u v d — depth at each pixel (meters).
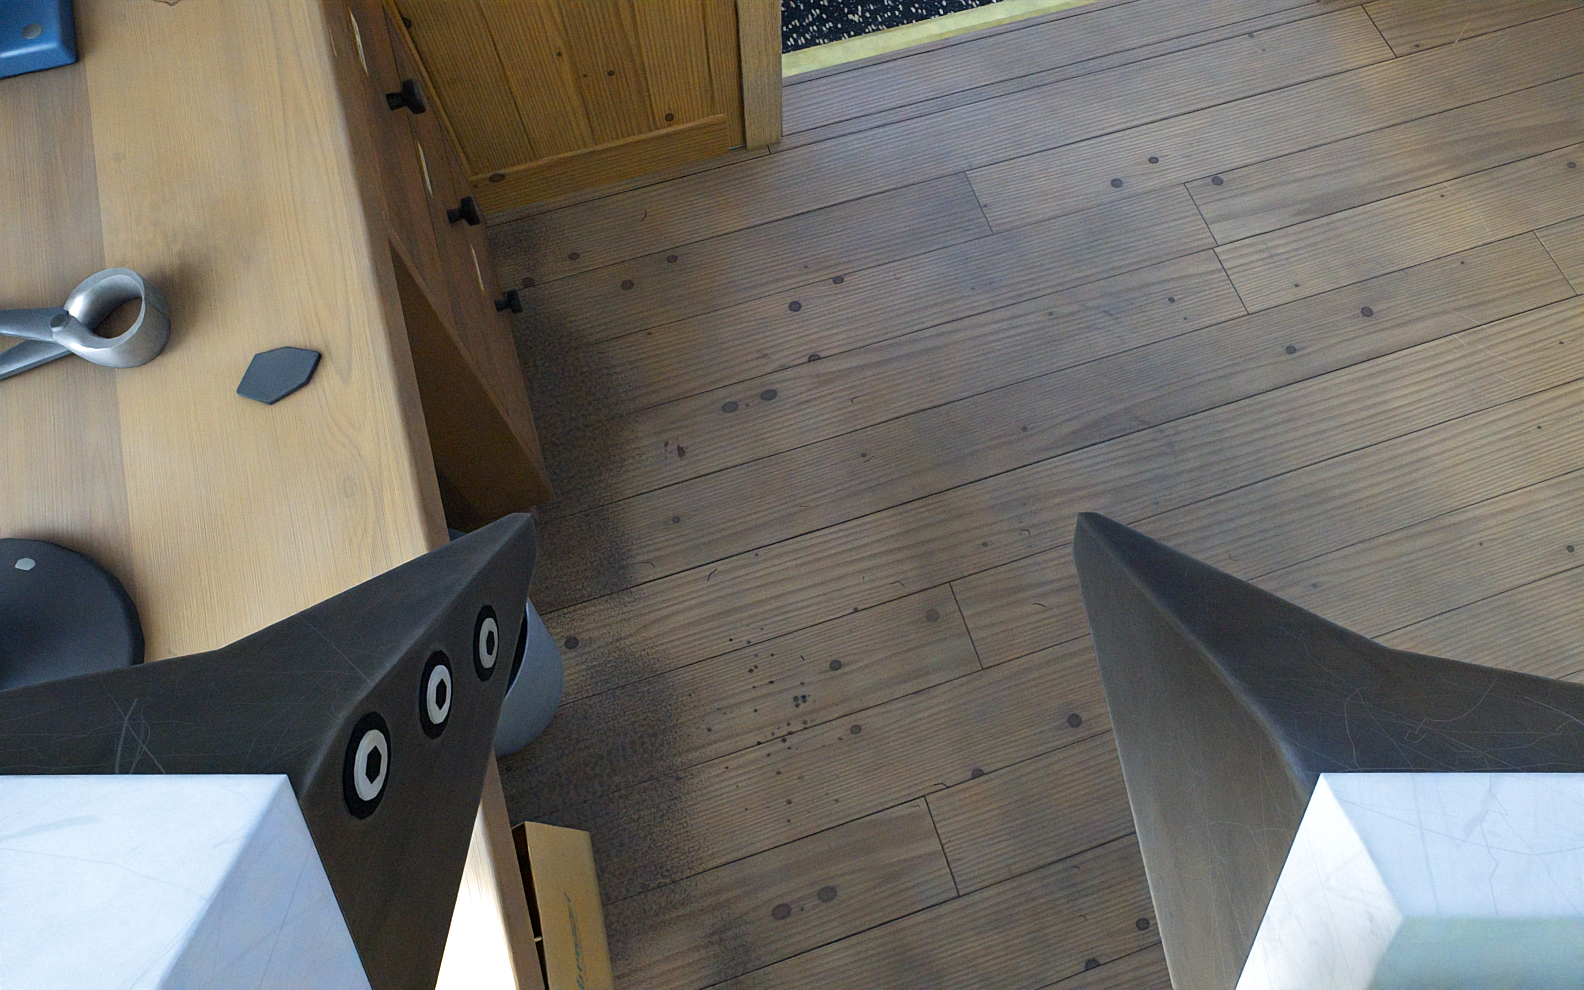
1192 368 1.564
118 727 0.074
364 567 0.504
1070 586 1.437
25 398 0.535
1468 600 1.435
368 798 0.078
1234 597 0.098
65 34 0.608
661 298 1.598
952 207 1.666
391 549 0.507
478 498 1.318
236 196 0.582
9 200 0.579
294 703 0.077
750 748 1.352
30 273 0.562
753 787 1.334
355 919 0.077
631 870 1.295
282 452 0.525
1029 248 1.640
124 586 0.499
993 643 1.406
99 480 0.519
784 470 1.495
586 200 1.664
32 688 0.080
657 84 1.516
